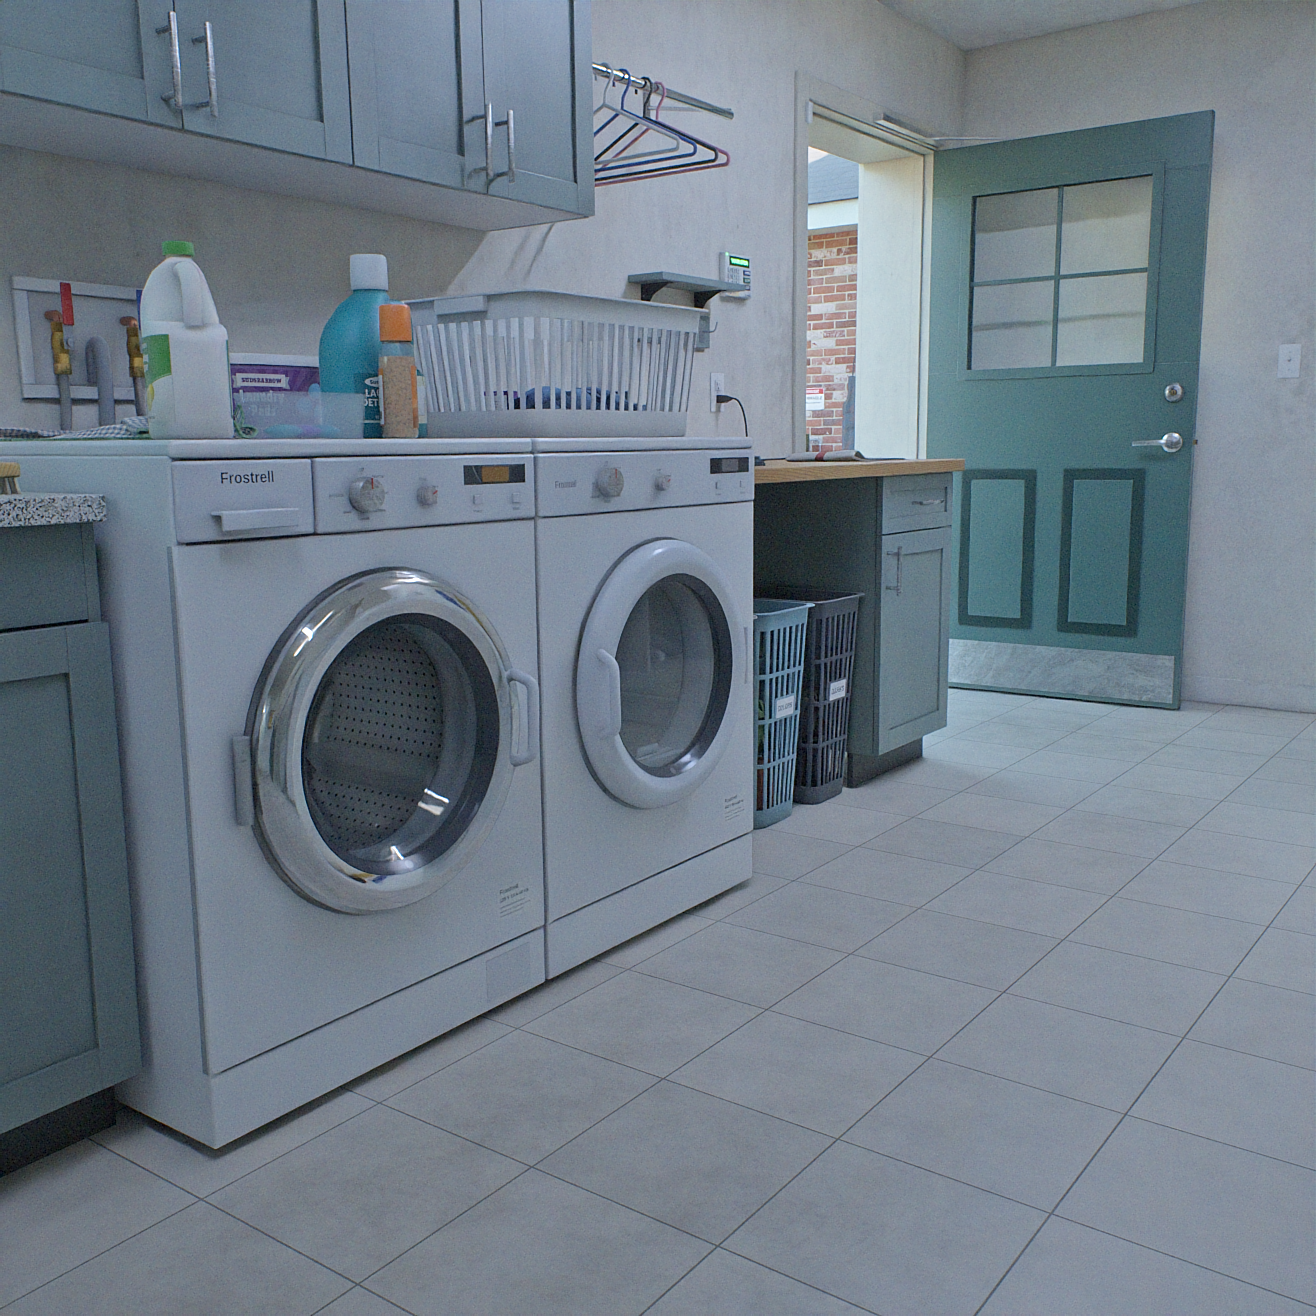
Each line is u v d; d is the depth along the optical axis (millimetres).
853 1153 1821
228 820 1779
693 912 2751
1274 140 4491
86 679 1742
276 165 2360
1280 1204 1698
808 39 4164
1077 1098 1967
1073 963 2467
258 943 1837
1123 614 4748
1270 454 4625
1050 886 2889
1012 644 5000
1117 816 3415
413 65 2474
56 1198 1743
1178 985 2366
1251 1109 1934
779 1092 1991
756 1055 2111
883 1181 1752
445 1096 1992
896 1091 1991
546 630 2272
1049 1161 1798
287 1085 1904
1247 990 2344
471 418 2378
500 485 2143
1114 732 4382
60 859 1744
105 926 1796
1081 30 4813
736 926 2669
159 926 1822
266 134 2220
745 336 4022
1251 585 4719
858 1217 1673
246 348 2595
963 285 4912
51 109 1968
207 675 1733
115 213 2356
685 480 2561
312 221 2697
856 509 3597
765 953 2528
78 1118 1878
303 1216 1691
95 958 1788
